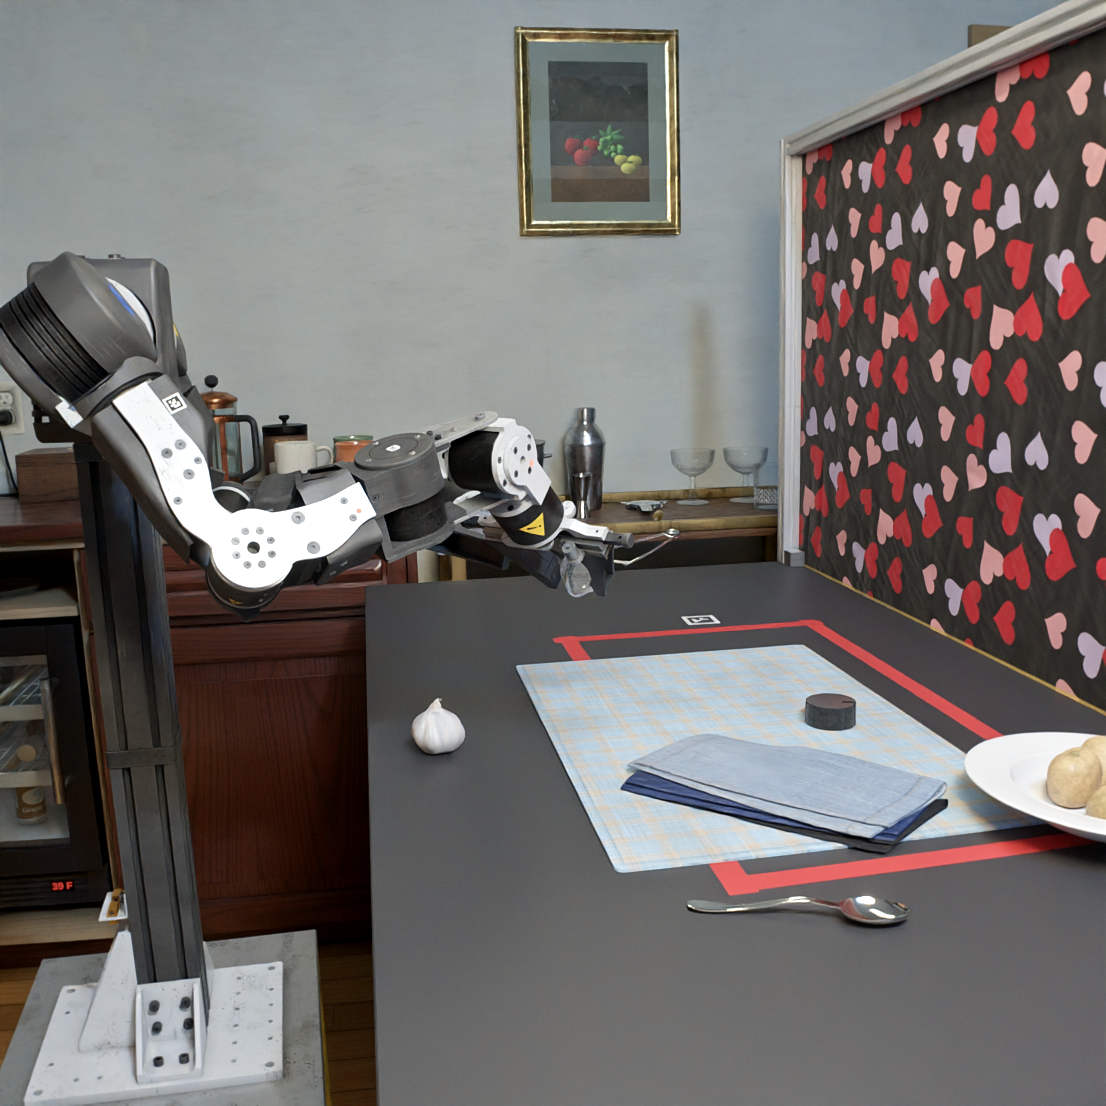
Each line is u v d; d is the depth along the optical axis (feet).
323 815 6.629
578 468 7.650
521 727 3.763
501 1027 2.083
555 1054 1.996
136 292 3.016
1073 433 3.774
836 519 5.816
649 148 7.837
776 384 8.343
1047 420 3.920
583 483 7.358
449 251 7.809
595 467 7.651
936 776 3.199
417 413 7.983
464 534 3.478
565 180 7.791
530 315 7.976
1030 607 4.094
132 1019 3.453
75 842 6.559
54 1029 3.556
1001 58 3.866
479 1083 1.919
